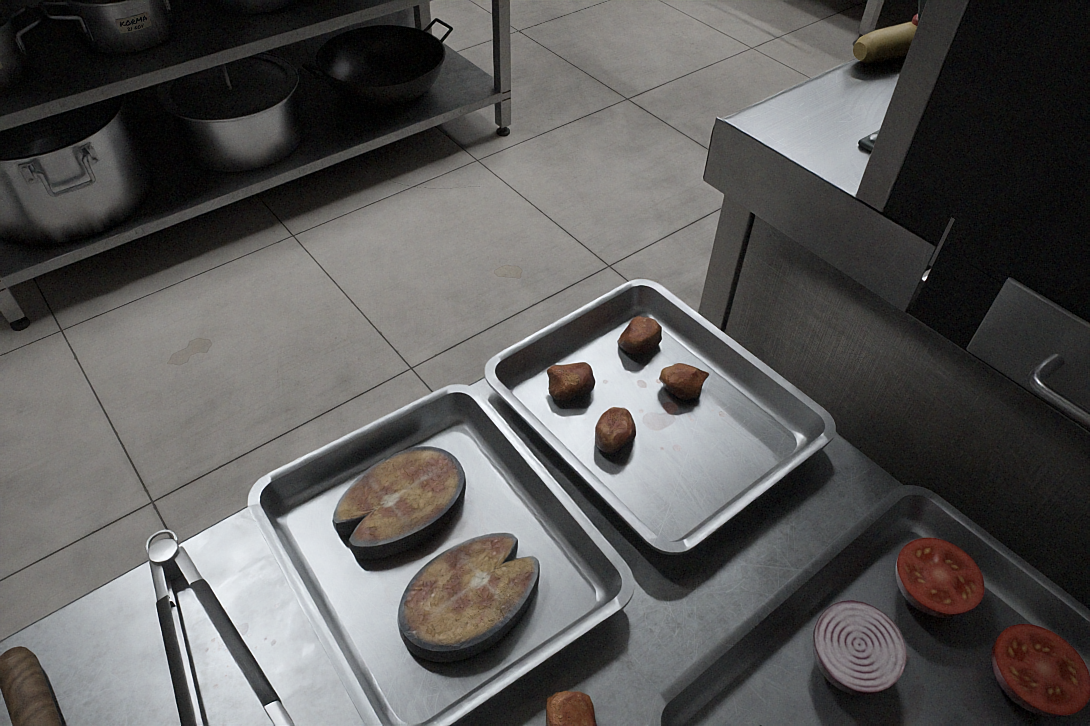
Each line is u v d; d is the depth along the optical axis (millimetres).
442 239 2180
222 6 1960
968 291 672
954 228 657
